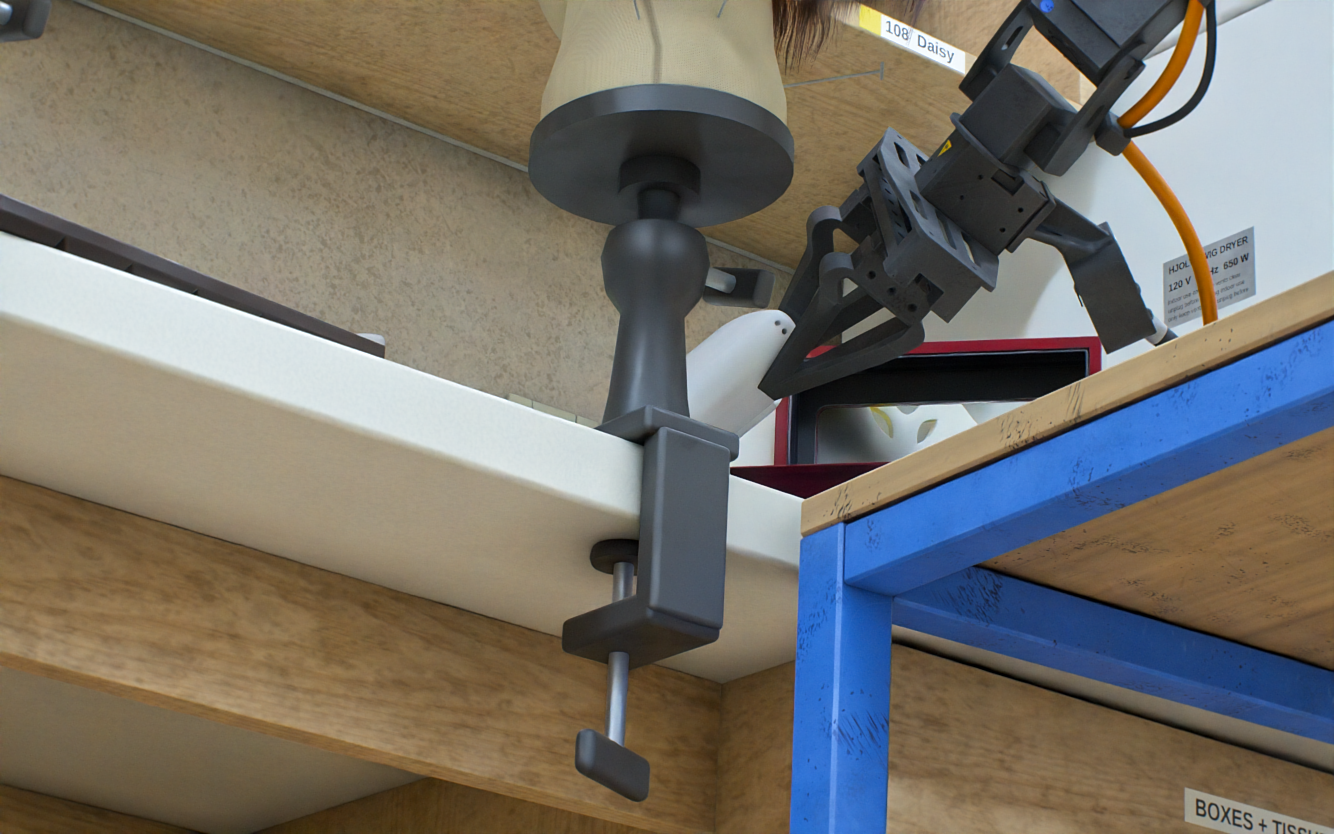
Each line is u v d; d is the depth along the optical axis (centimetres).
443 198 199.1
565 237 204.6
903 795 131.2
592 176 131.2
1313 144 183.1
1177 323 188.3
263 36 188.2
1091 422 112.6
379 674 129.6
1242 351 106.5
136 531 124.0
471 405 118.4
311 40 188.4
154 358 110.0
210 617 125.2
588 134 127.7
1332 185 181.0
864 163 145.4
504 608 132.9
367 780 159.8
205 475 119.8
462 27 186.1
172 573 124.6
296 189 191.9
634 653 123.3
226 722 126.0
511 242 201.6
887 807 130.5
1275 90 186.9
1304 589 128.7
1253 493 118.8
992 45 137.5
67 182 181.5
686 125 126.5
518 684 134.0
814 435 155.5
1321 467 116.0
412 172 198.0
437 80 192.5
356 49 189.2
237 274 187.4
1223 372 107.1
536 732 133.9
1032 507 114.1
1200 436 107.3
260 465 118.5
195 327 111.4
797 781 121.5
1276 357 105.0
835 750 120.1
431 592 131.4
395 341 193.6
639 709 137.8
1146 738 141.6
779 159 129.0
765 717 138.0
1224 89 190.5
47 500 121.8
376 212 195.4
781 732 136.8
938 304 133.3
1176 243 190.4
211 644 124.8
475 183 201.0
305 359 114.1
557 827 148.3
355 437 115.4
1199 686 132.9
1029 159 139.7
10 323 107.0
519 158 202.0
